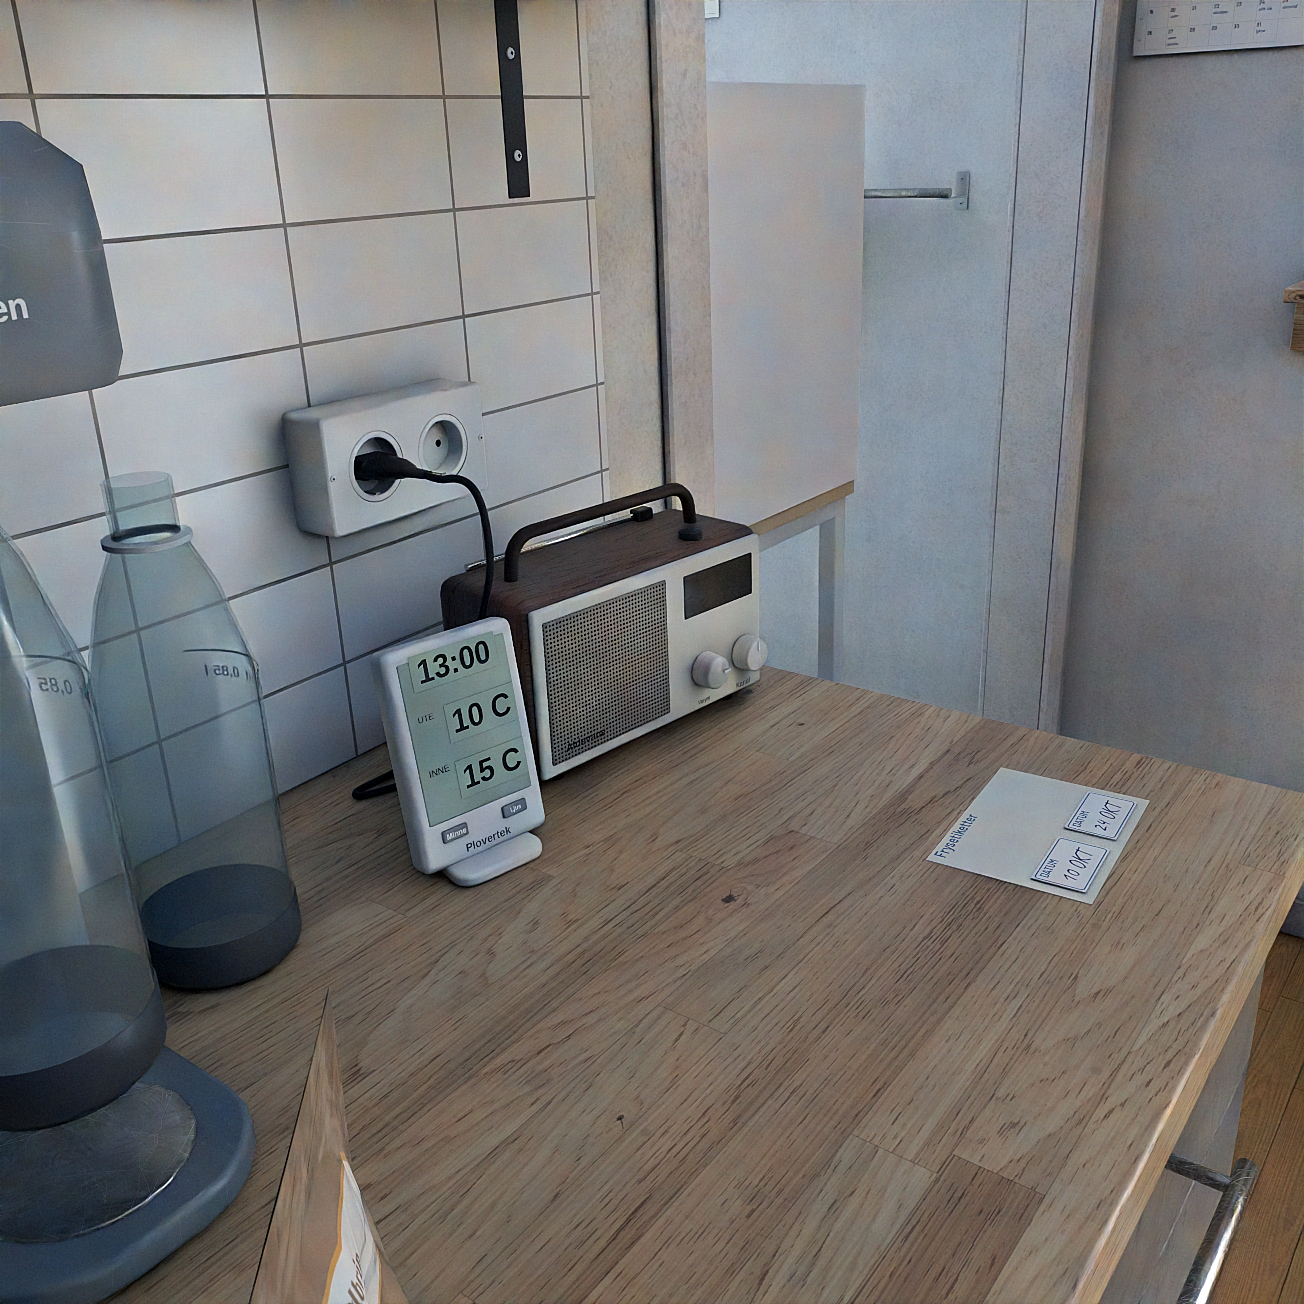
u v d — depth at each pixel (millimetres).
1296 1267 1559
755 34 2274
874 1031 632
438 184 898
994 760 898
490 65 915
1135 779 865
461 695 768
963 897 740
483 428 980
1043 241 1968
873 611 2507
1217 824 805
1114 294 2045
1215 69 1860
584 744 886
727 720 976
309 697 893
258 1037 645
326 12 798
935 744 925
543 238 993
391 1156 566
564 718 866
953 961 683
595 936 717
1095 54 1840
